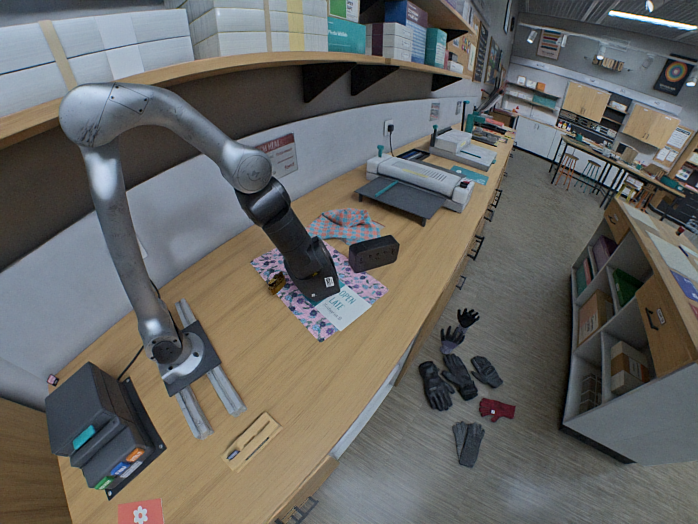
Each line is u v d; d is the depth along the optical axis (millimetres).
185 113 226
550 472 793
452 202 858
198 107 492
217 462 319
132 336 489
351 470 950
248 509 267
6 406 251
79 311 409
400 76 1114
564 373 1194
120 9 233
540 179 3620
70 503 200
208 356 436
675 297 522
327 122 872
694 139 2203
